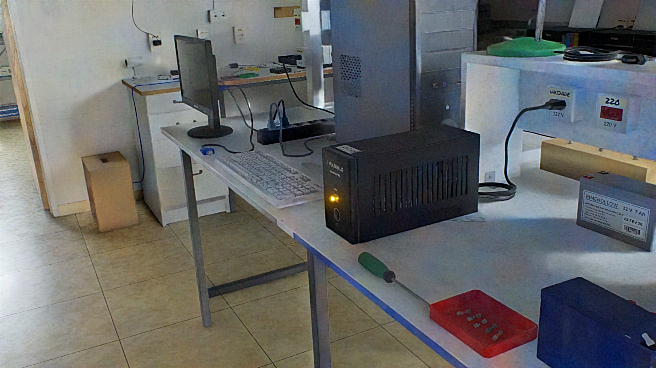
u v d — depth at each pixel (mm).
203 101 1856
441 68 1351
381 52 1428
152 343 2228
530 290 879
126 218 3366
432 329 794
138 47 3567
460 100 1401
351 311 2379
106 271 2837
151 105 3129
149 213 3570
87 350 2203
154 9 3554
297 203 1274
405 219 1094
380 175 1041
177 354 2152
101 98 3544
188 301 2521
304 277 2679
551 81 1229
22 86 3465
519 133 1349
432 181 1103
